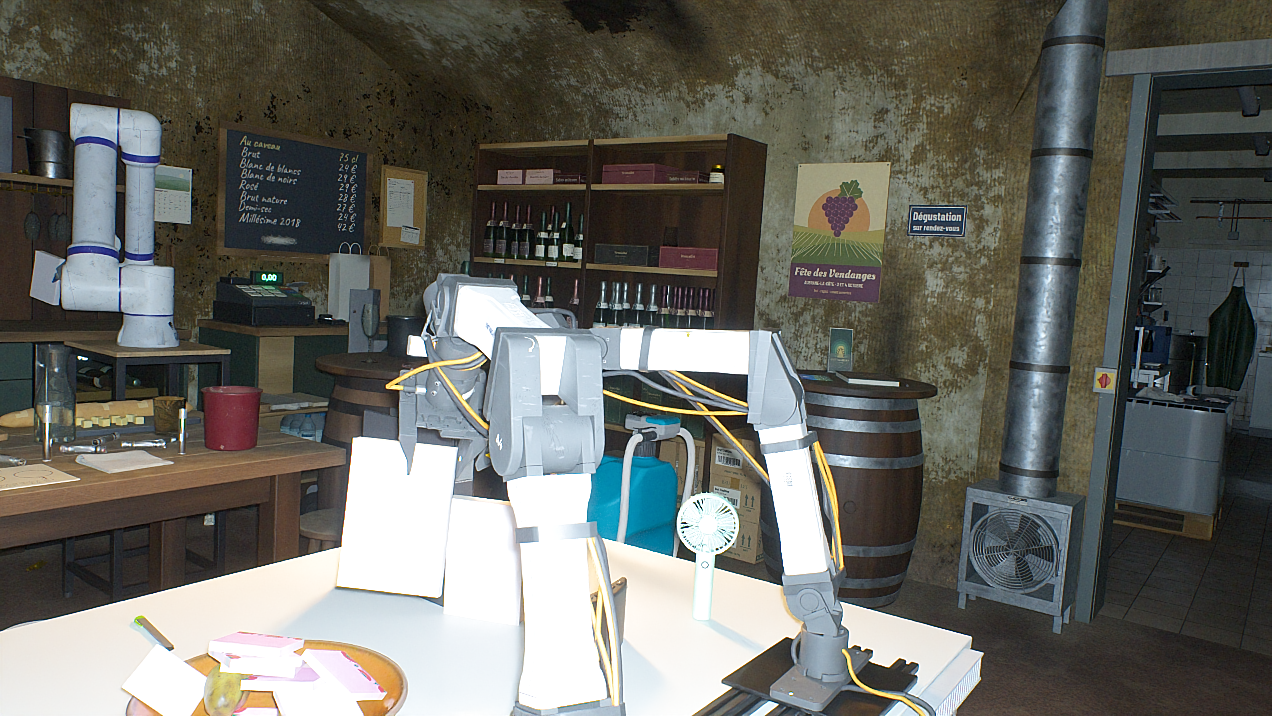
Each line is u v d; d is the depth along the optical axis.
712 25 4.315
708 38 4.402
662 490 3.170
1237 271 10.328
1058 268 3.588
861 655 1.295
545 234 5.073
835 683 1.198
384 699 1.056
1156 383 8.539
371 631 1.384
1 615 3.166
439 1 4.803
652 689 1.251
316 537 2.819
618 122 5.077
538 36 4.835
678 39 4.476
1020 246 3.886
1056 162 3.566
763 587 1.697
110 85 4.383
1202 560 4.838
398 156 5.783
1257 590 4.376
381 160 5.685
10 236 4.100
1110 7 3.661
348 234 5.532
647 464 3.120
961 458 4.064
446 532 1.172
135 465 2.227
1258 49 3.353
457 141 5.848
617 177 4.778
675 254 4.581
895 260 4.207
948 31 3.835
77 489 2.034
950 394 4.079
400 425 1.109
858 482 3.643
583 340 0.851
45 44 4.151
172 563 2.912
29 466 2.165
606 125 5.133
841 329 4.183
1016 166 3.882
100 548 3.917
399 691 1.046
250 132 4.951
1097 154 3.701
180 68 4.637
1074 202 3.566
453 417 1.116
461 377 1.079
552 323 1.303
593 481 3.123
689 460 3.304
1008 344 3.930
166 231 4.669
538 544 0.802
